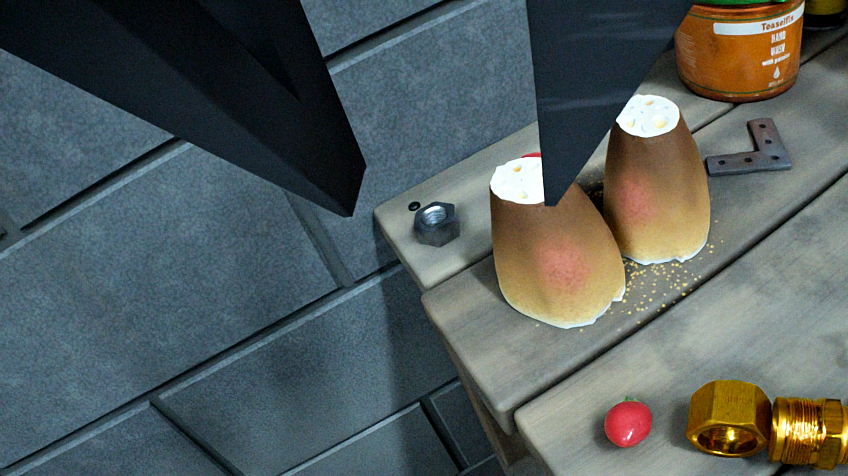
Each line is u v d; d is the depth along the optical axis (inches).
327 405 23.46
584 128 2.38
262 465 23.84
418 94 18.10
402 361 23.87
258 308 19.68
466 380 22.73
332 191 3.29
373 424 25.59
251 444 22.91
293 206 18.39
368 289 21.21
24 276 15.64
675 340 12.03
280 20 2.98
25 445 18.45
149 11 2.16
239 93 2.64
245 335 20.02
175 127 2.70
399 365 23.92
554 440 11.27
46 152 14.28
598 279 12.65
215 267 18.24
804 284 11.80
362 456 26.21
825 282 11.62
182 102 2.49
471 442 29.18
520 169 13.48
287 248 18.98
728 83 16.96
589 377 12.11
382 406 24.85
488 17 17.69
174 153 15.97
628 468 10.29
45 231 15.32
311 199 3.30
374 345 22.76
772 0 14.55
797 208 13.62
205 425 21.40
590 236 12.40
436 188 18.88
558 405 11.85
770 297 11.91
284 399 22.33
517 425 12.13
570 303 12.75
